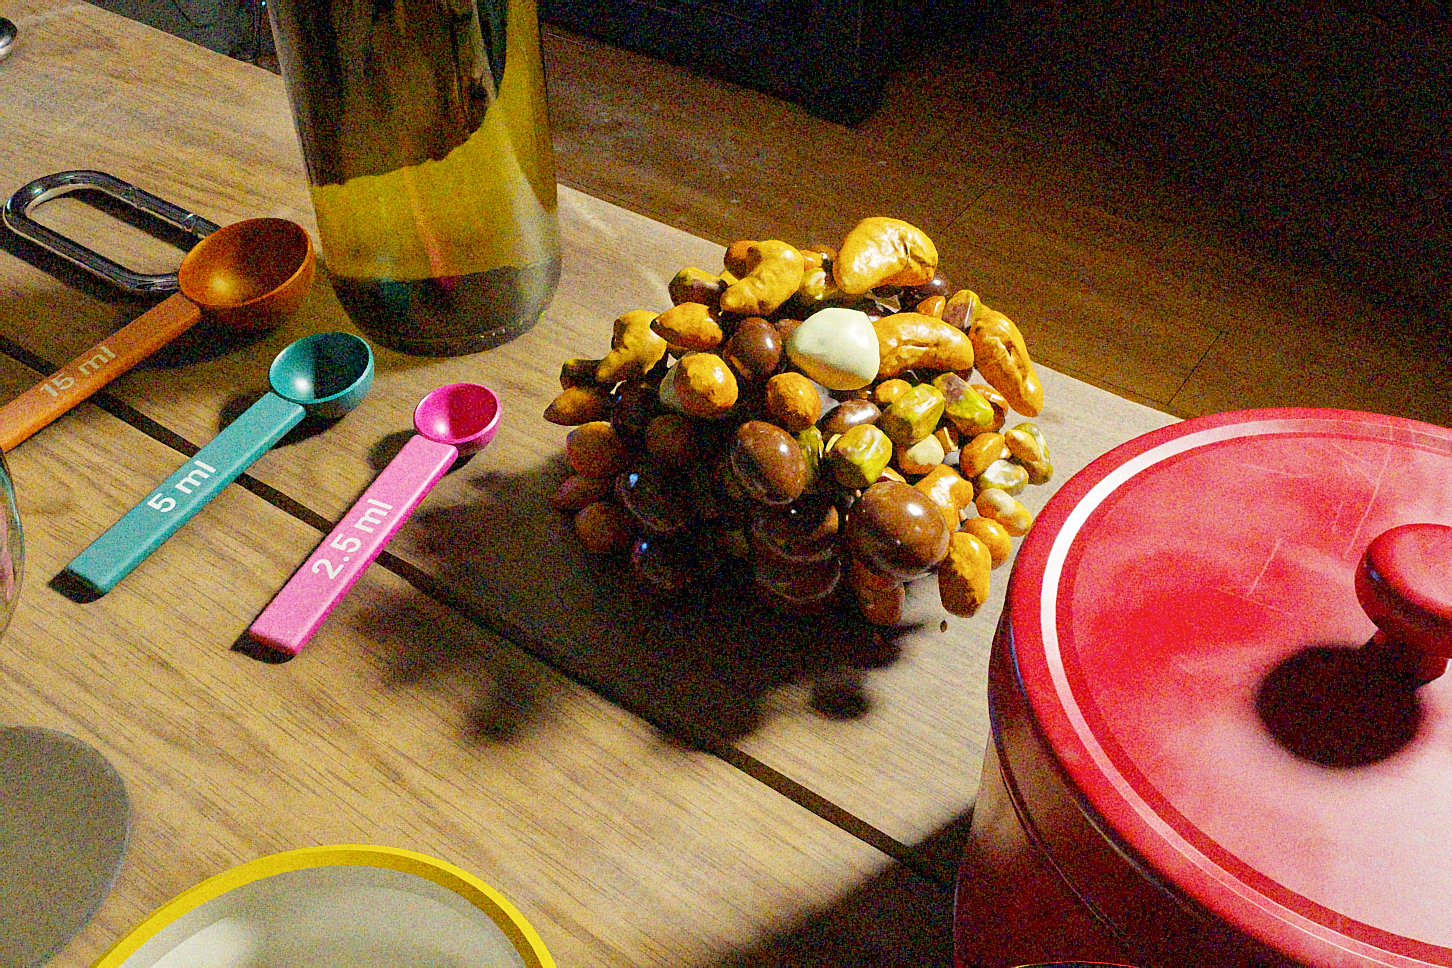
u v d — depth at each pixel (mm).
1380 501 253
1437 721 217
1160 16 2490
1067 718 218
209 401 430
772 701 342
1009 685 228
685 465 361
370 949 267
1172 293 1860
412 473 389
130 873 308
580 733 336
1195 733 215
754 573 353
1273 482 257
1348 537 247
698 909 301
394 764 329
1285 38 2422
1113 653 227
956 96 2272
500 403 428
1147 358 1756
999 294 1860
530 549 382
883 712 340
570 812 319
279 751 332
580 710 341
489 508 394
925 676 348
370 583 372
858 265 342
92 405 429
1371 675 223
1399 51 2382
